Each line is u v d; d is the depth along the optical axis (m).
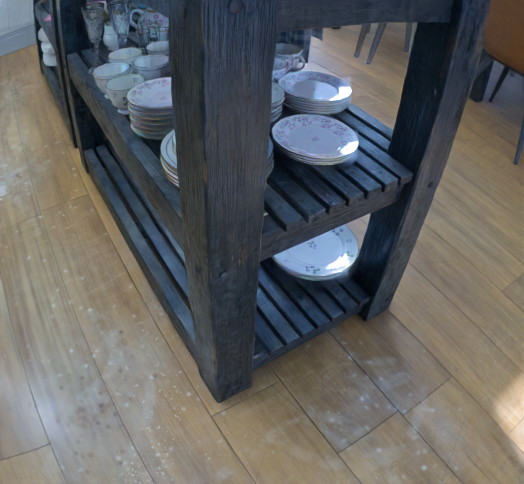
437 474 0.795
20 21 2.477
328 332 1.068
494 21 1.530
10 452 0.762
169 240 1.137
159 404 0.905
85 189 1.433
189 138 0.494
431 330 1.080
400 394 0.945
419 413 0.908
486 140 1.850
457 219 1.413
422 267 1.243
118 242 1.258
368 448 0.849
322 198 0.704
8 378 0.902
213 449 0.838
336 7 0.460
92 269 1.176
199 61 0.401
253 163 0.523
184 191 0.578
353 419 0.900
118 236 1.276
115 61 0.956
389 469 0.811
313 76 0.967
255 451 0.840
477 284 1.201
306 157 0.739
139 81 0.888
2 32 2.437
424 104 0.698
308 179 0.740
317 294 1.027
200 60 0.398
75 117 1.336
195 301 0.737
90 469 0.774
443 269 1.240
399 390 0.953
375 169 0.774
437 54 0.631
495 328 1.085
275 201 0.693
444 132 0.730
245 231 0.595
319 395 0.942
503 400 0.921
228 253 0.605
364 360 1.012
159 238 1.137
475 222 1.408
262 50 0.426
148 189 0.770
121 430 0.850
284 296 1.019
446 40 0.603
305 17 0.448
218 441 0.852
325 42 2.649
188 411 0.898
